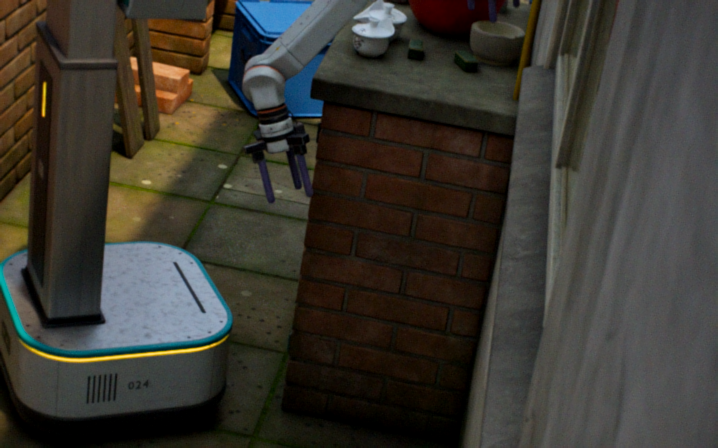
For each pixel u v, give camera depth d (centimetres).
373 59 311.0
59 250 295.8
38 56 296.2
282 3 523.6
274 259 403.3
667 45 80.6
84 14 275.7
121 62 443.6
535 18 291.9
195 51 527.2
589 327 93.2
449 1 324.9
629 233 81.5
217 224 418.6
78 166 288.6
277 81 278.6
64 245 295.7
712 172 57.9
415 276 312.2
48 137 290.0
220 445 316.7
